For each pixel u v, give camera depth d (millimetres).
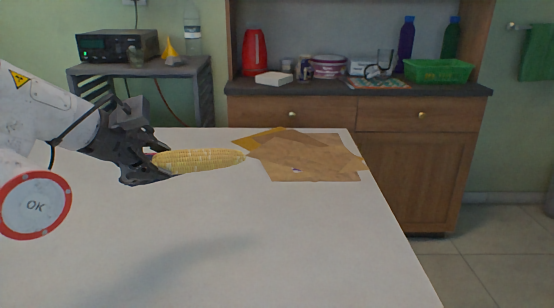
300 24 1835
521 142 2145
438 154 1714
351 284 691
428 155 1715
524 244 1935
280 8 1802
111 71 1495
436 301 655
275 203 954
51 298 652
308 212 916
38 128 478
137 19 1827
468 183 2257
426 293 672
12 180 364
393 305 645
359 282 696
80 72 1495
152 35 1724
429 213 1853
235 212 913
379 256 765
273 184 1049
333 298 659
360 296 664
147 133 670
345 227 859
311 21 1830
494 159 2190
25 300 647
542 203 2318
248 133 1427
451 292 1617
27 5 1792
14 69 451
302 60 1587
